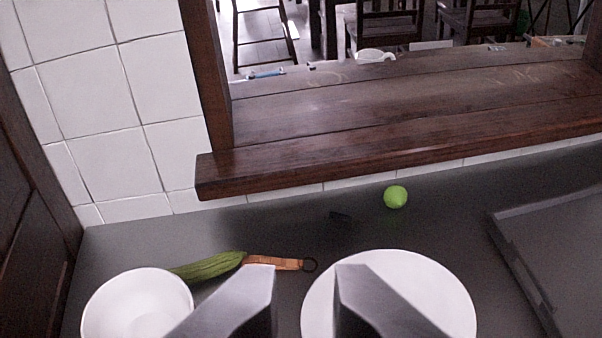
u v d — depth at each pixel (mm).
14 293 514
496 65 911
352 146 713
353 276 111
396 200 756
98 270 721
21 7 534
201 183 674
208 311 95
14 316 498
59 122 666
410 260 604
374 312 94
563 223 684
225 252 689
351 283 107
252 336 95
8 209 549
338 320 102
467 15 2481
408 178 843
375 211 781
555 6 4216
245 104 860
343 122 773
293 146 729
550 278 598
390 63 951
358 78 905
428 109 783
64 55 597
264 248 736
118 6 568
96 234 796
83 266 730
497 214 704
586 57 896
